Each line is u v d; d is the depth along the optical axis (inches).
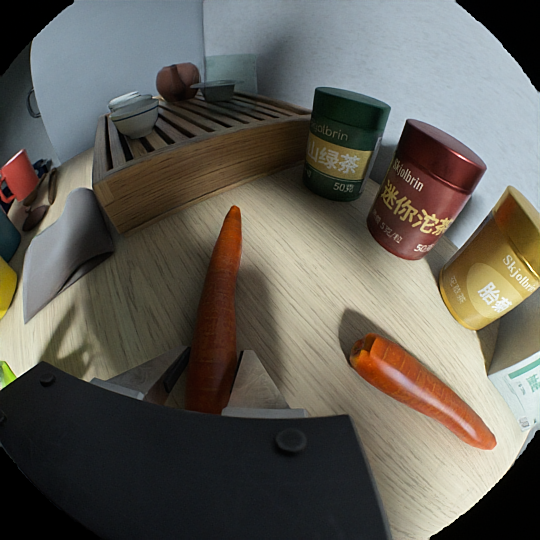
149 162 5.64
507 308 3.44
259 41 9.93
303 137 8.80
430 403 3.11
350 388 4.23
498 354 3.86
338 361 4.65
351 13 4.86
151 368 3.20
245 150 7.59
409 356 3.68
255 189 8.62
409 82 5.61
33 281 5.19
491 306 3.81
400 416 3.67
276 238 6.97
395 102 6.75
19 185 8.60
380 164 9.31
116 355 4.44
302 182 9.08
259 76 12.21
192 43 13.36
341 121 5.74
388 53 5.34
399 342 4.86
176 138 7.10
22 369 3.40
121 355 4.46
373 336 4.08
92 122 13.42
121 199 5.81
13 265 5.85
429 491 2.05
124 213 6.21
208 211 7.73
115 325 4.93
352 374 4.44
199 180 7.33
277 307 5.52
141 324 5.03
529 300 3.45
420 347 4.72
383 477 2.74
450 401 2.98
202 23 11.93
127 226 6.60
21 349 3.80
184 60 14.47
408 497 2.15
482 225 4.15
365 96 6.12
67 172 11.06
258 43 10.12
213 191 8.13
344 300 5.66
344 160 6.77
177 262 6.30
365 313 5.41
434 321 5.17
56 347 4.22
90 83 10.54
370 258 6.58
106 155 6.32
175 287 5.77
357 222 7.62
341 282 6.01
